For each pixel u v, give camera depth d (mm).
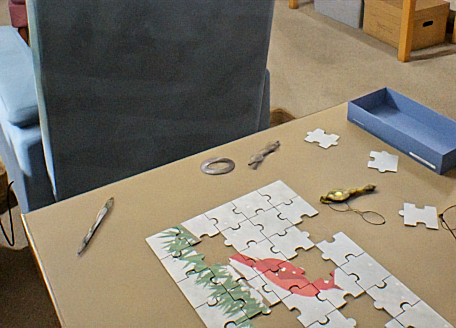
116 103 1510
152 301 820
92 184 1619
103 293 835
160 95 1577
